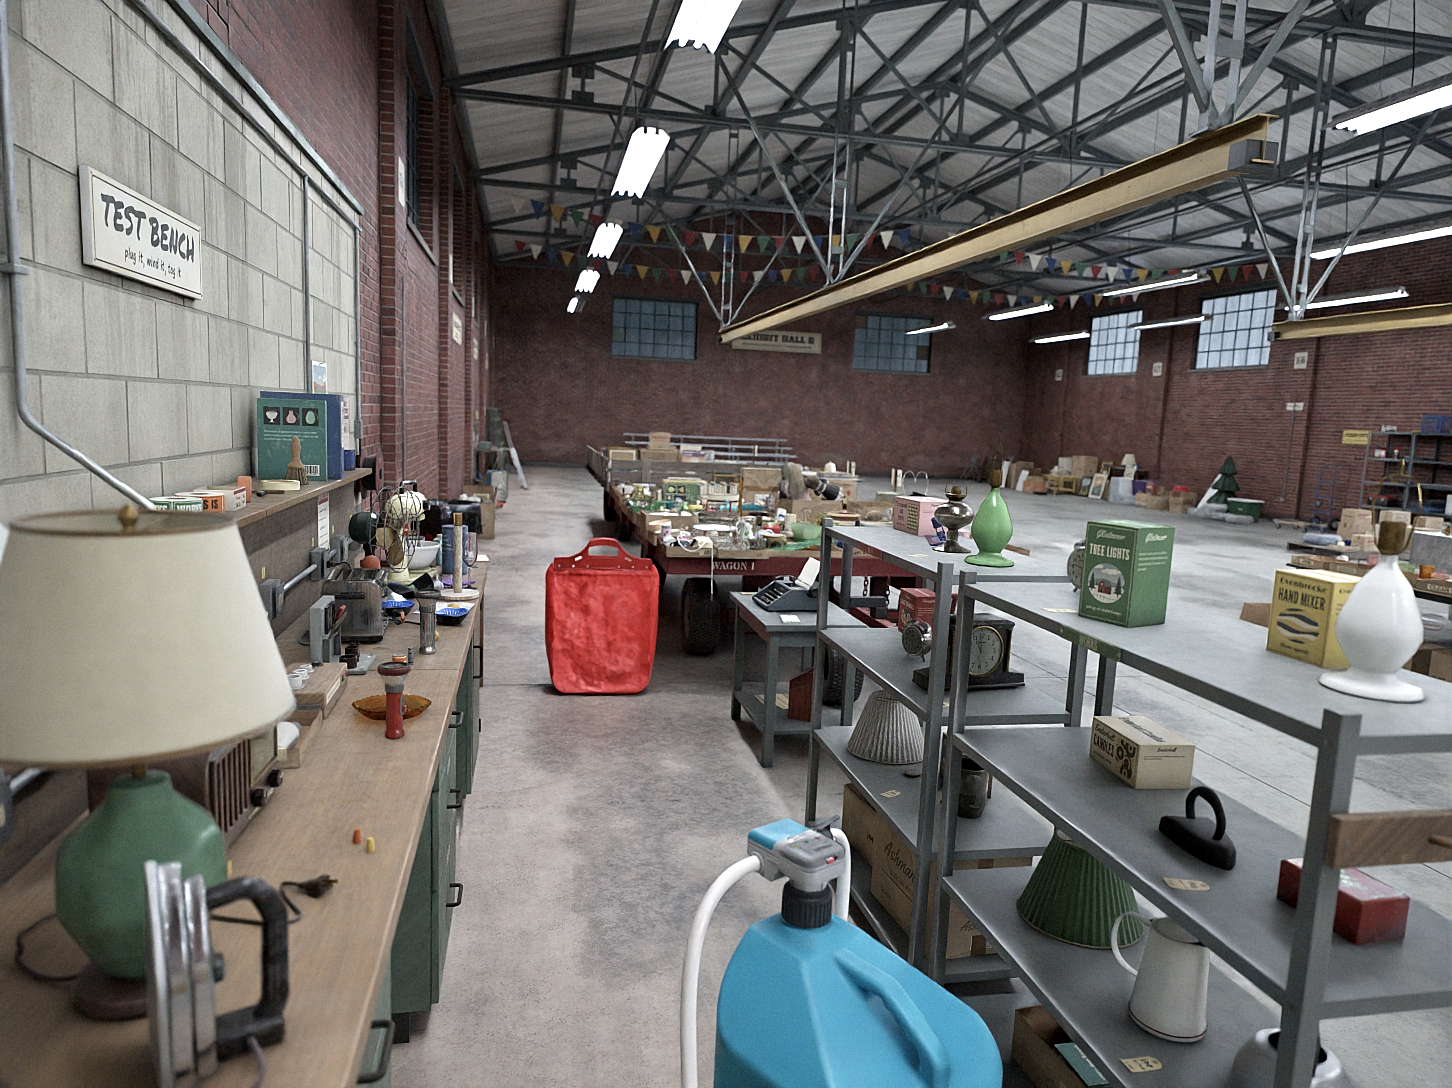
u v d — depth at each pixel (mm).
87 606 954
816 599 4620
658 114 11156
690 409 26923
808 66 14075
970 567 2611
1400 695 1429
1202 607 9068
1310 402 18238
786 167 20200
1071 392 26396
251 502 2516
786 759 4531
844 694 4445
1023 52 14820
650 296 26253
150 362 2399
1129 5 7768
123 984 1090
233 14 3329
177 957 953
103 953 1059
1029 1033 2228
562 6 9881
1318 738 1286
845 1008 1628
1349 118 6911
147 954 995
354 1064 1036
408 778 1795
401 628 2979
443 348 10871
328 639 2435
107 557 964
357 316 5122
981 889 2381
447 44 9752
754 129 7255
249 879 1017
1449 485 15376
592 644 5437
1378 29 8140
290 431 3205
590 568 5458
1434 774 4723
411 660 2563
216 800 1393
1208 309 21329
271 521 2718
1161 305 22520
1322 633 1625
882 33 13313
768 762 4412
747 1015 1658
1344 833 1251
